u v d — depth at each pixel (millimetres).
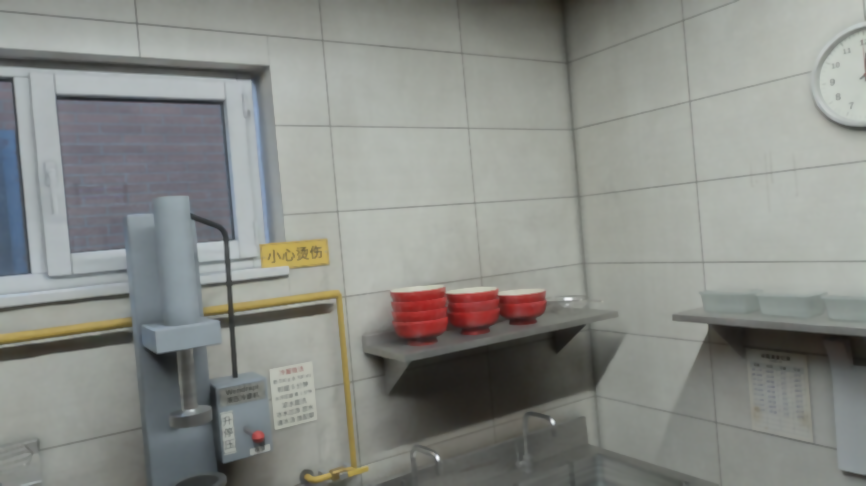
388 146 2405
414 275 2445
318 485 2209
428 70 2513
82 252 1957
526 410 2714
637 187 2648
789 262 2154
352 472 2175
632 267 2701
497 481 2512
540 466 2627
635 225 2671
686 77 2420
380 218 2375
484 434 2592
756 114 2208
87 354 1849
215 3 2081
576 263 2902
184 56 2023
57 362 1809
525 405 2712
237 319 2082
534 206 2780
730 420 2380
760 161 2209
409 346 2213
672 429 2598
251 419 1882
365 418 2313
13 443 1742
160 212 1657
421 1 2507
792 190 2127
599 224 2834
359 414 2301
